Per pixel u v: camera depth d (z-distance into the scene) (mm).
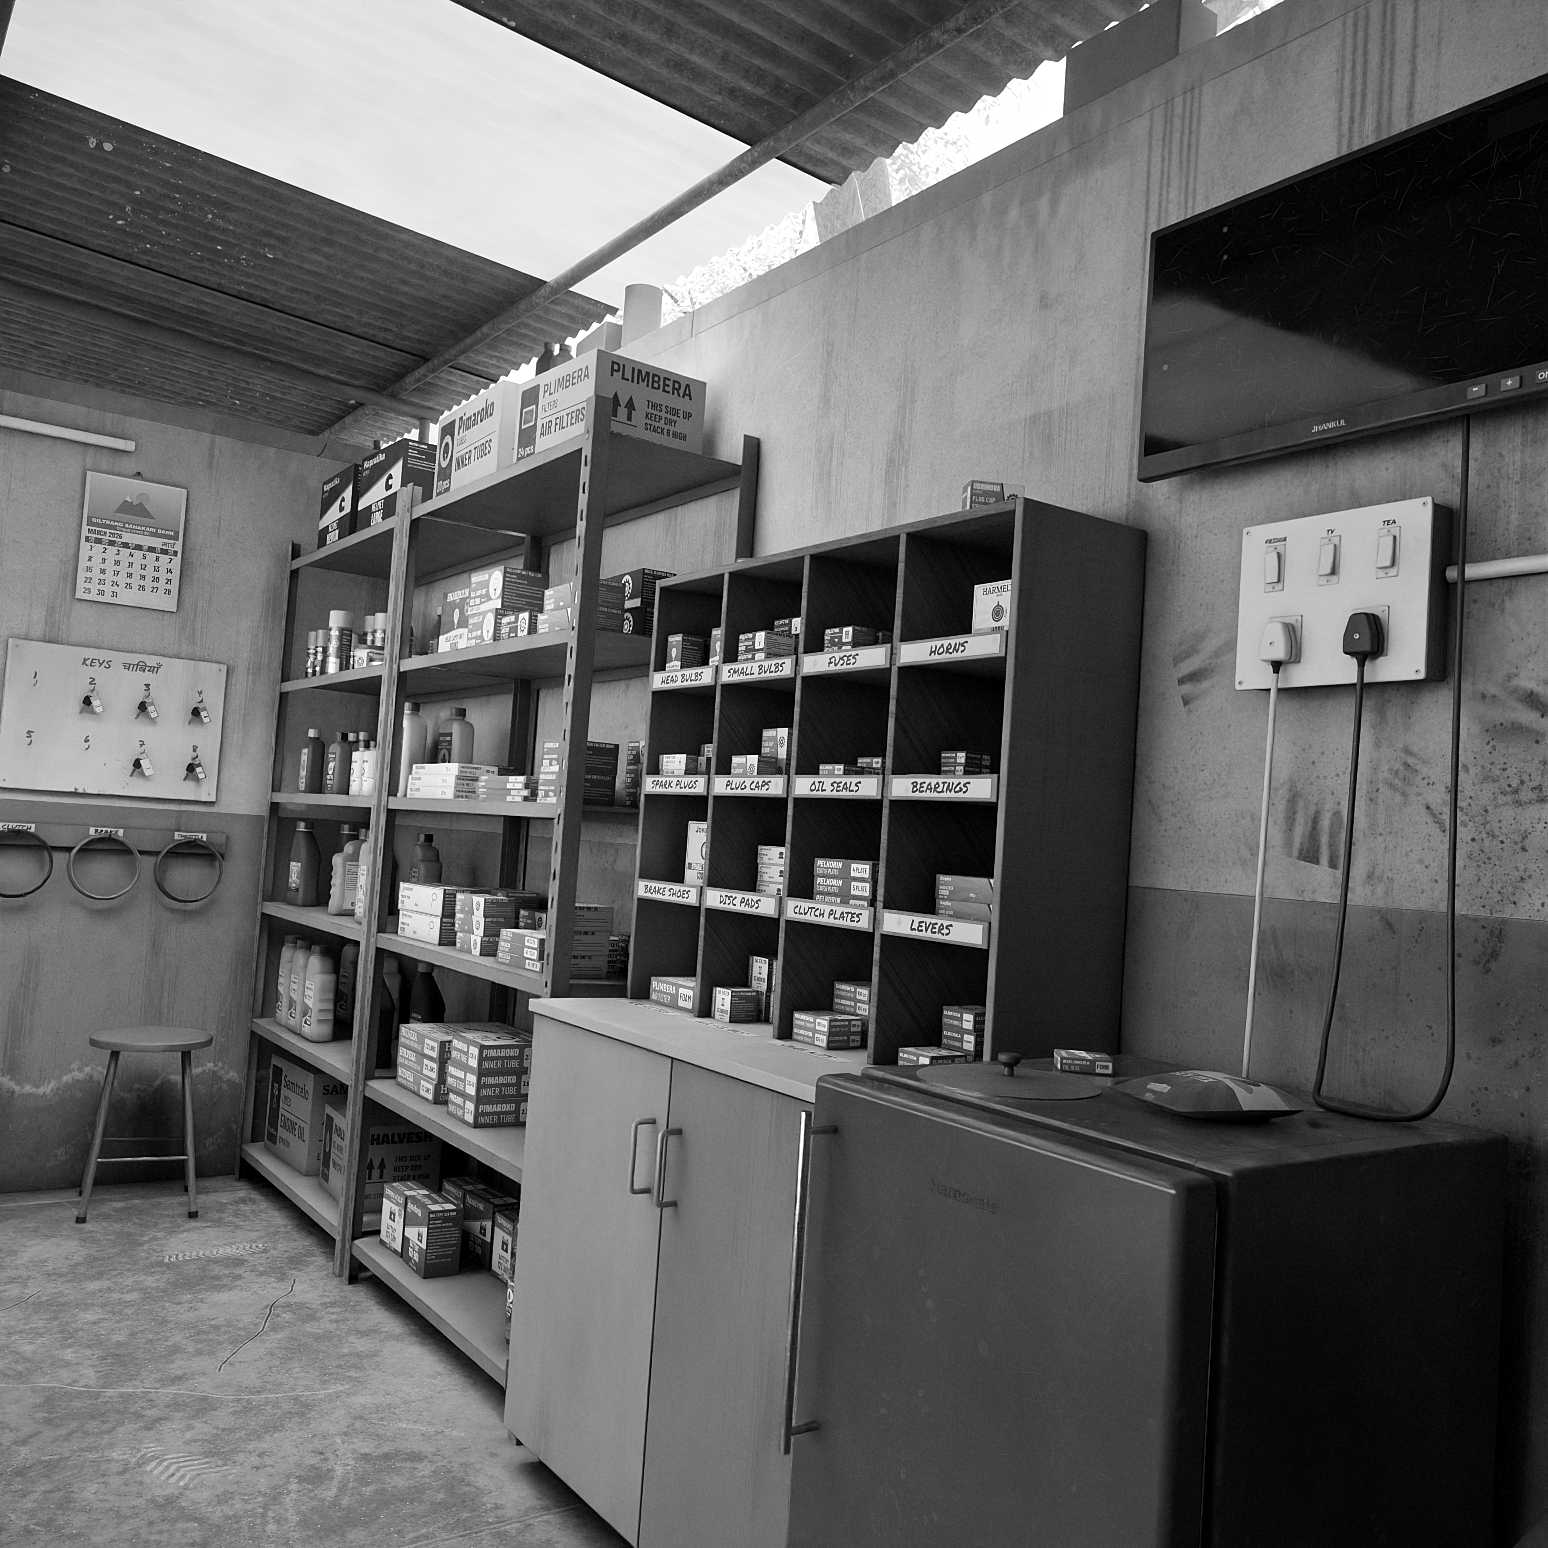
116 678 3816
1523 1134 1409
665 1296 1939
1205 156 1851
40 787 3708
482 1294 2851
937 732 1958
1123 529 1847
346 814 4201
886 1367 1326
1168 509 1852
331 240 3399
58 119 2933
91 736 3780
